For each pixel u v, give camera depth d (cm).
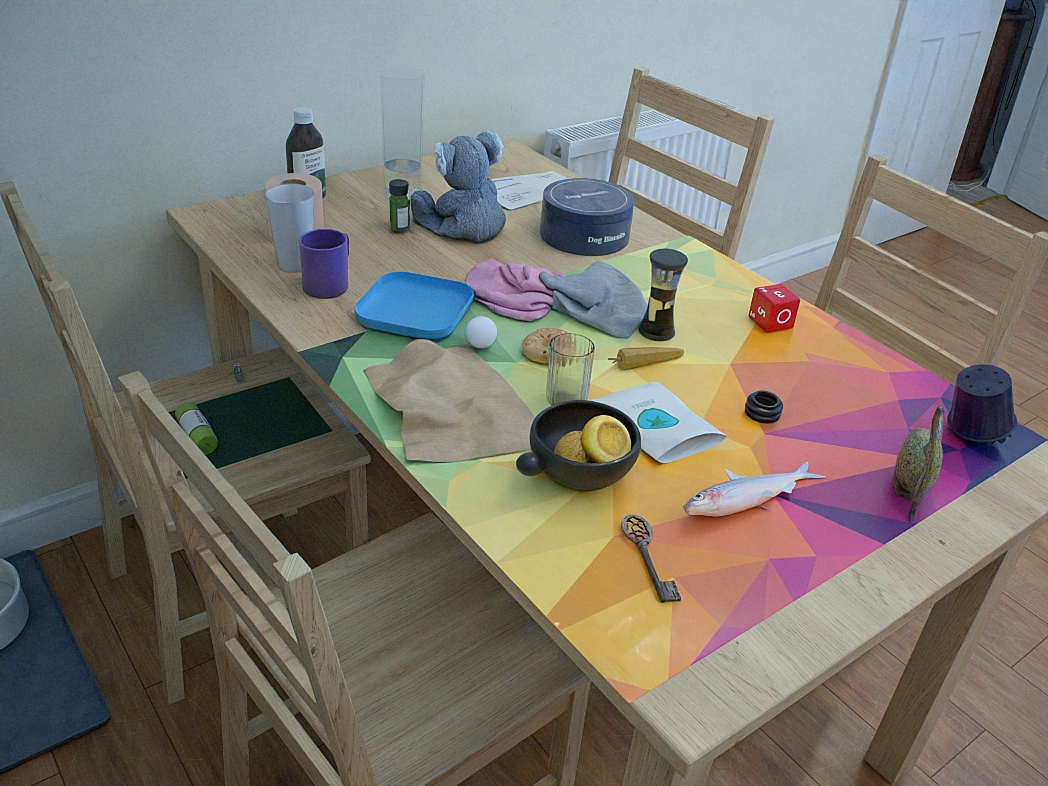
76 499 216.6
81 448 212.8
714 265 187.6
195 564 134.6
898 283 194.5
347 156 216.8
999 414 139.8
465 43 220.3
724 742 99.7
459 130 231.5
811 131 315.0
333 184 207.8
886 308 335.3
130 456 152.2
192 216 191.1
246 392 194.6
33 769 171.5
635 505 128.5
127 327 205.2
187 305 211.3
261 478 173.5
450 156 180.8
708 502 124.6
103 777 171.4
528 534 122.7
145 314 206.2
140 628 200.0
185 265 206.2
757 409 144.8
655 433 139.0
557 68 239.8
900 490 133.0
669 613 113.2
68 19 168.4
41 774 170.9
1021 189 418.8
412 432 137.6
